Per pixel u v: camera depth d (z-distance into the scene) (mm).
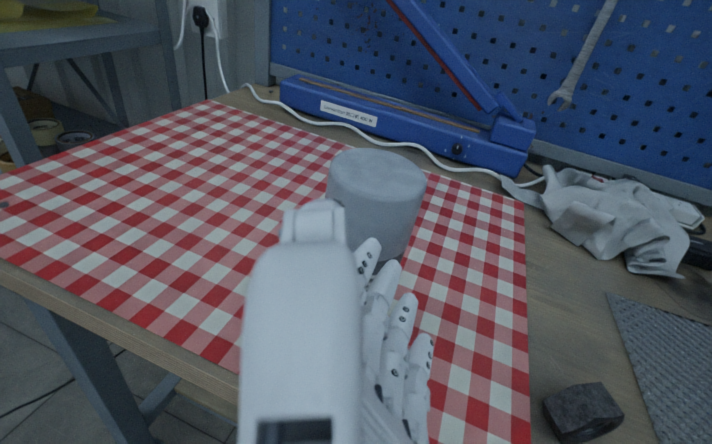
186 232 433
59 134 1024
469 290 436
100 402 664
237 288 379
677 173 685
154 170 524
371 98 754
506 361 363
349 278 58
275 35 824
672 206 662
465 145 692
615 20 599
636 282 508
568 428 285
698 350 423
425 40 640
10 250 368
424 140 717
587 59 605
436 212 563
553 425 304
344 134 745
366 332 150
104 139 568
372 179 211
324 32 781
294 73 853
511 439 301
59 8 925
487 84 721
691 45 582
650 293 494
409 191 207
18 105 691
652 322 448
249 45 1033
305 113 800
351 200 206
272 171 577
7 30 725
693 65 594
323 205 91
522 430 309
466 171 675
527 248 529
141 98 1280
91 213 431
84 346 571
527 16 638
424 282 433
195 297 361
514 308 424
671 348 418
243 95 823
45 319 513
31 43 689
